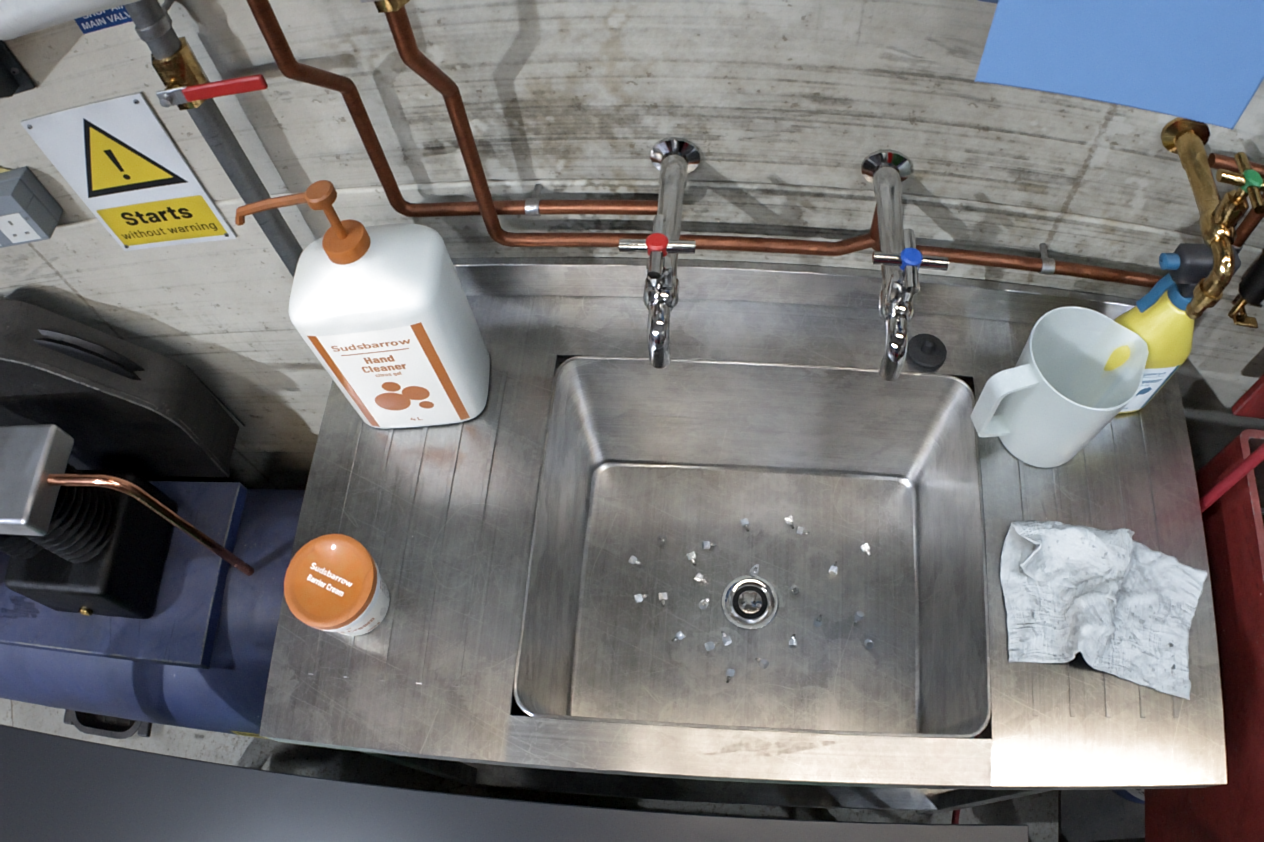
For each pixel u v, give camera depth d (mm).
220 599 1222
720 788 1492
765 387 988
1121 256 840
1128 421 918
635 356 950
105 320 1036
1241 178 558
